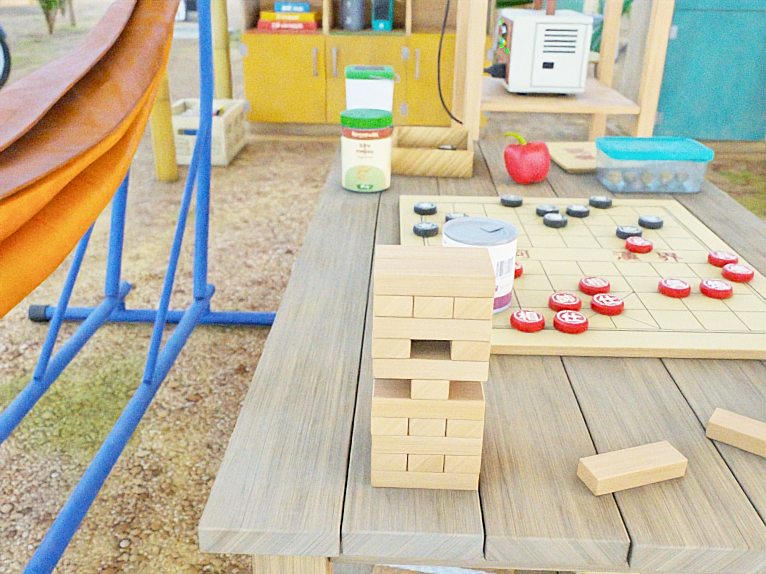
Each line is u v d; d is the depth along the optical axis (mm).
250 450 575
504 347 717
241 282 2032
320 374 682
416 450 522
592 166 1344
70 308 1783
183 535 1139
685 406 642
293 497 526
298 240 2342
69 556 1096
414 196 1159
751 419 597
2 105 1117
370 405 636
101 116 1187
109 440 1204
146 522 1164
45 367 1388
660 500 529
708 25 3242
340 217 1099
